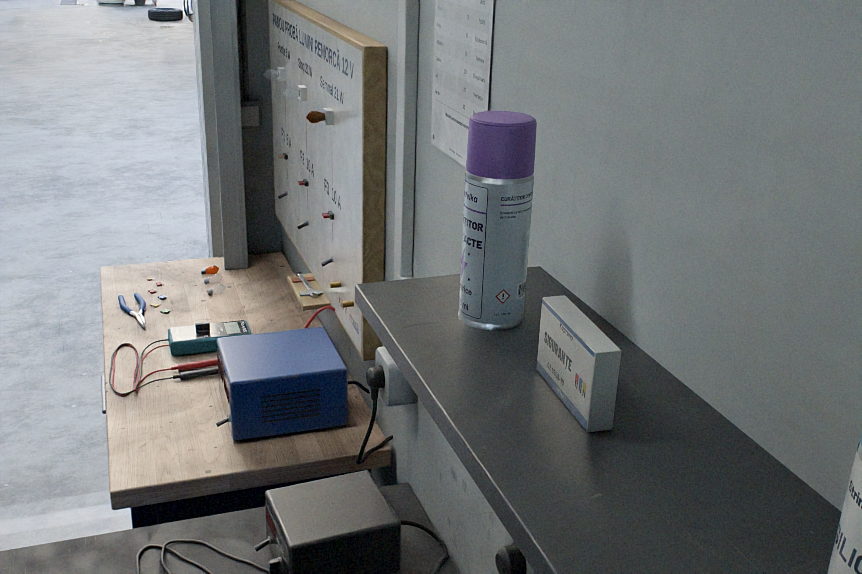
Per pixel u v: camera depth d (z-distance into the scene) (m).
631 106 0.851
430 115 1.381
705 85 0.743
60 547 1.443
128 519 2.904
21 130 7.609
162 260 4.984
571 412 0.753
